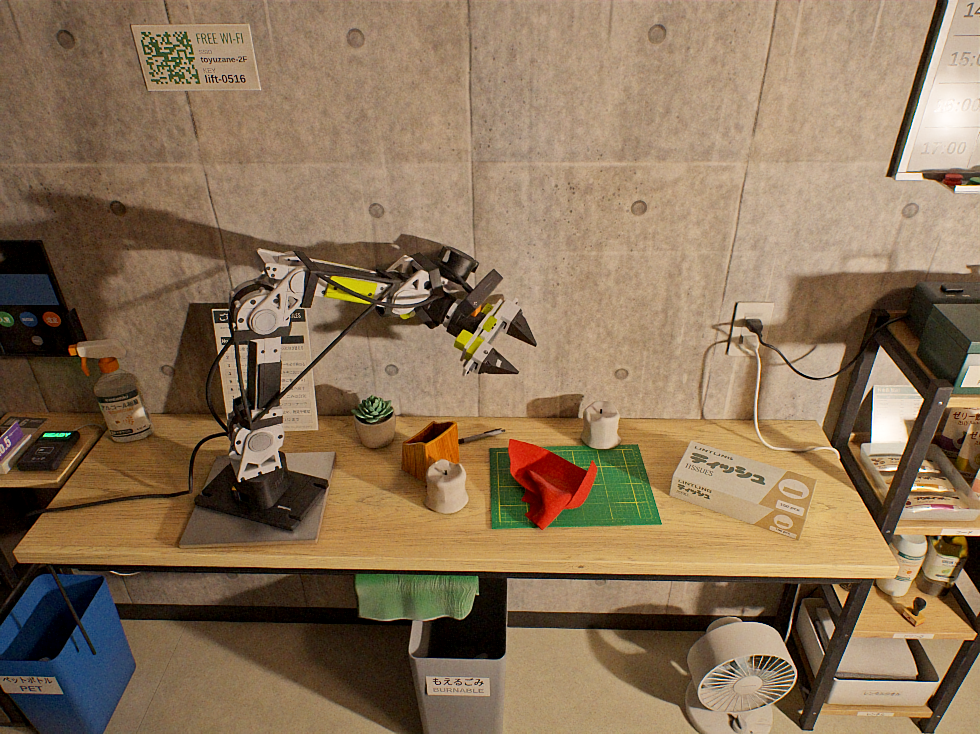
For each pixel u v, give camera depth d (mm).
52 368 1513
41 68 1182
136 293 1408
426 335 1437
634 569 1209
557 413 1532
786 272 1336
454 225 1308
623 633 1898
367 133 1222
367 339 1447
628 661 1829
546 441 1468
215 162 1259
